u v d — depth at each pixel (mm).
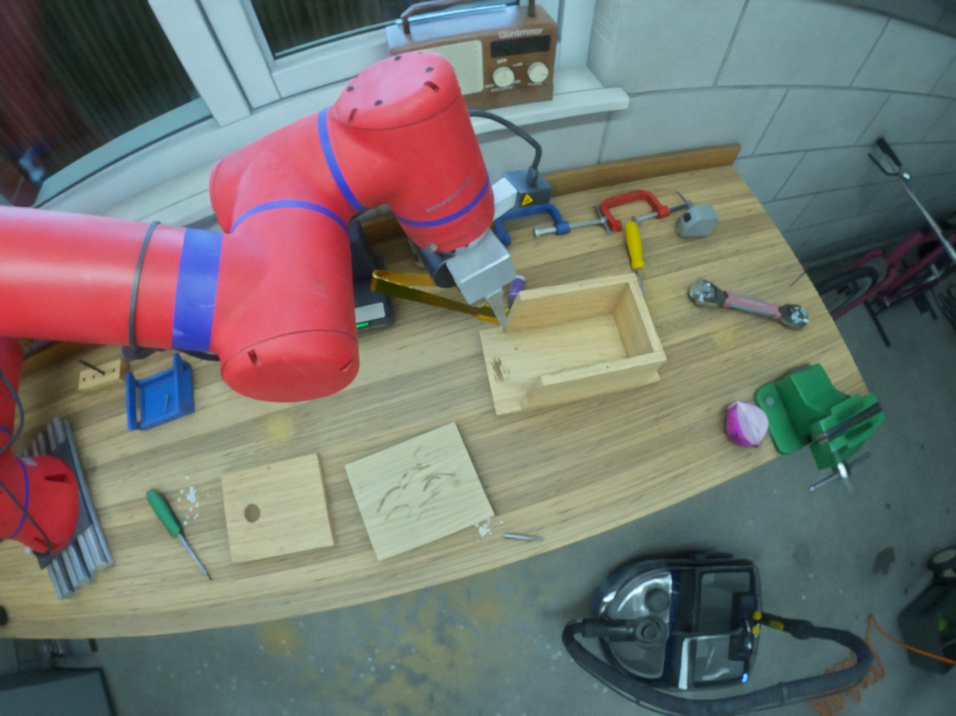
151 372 756
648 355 612
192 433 709
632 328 680
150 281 222
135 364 764
